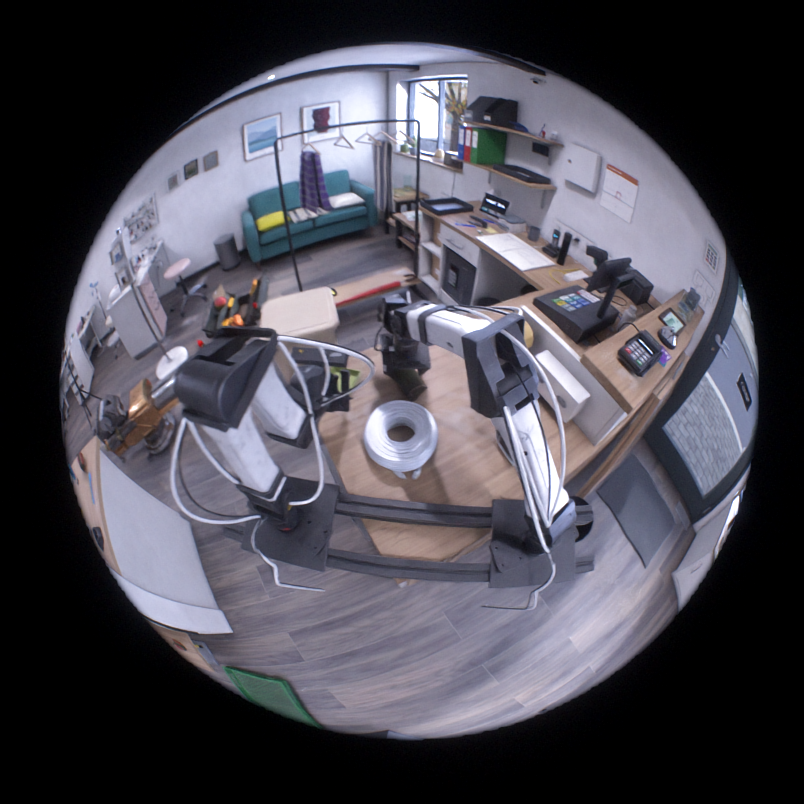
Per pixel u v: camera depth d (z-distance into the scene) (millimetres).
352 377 874
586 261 1692
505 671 939
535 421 444
